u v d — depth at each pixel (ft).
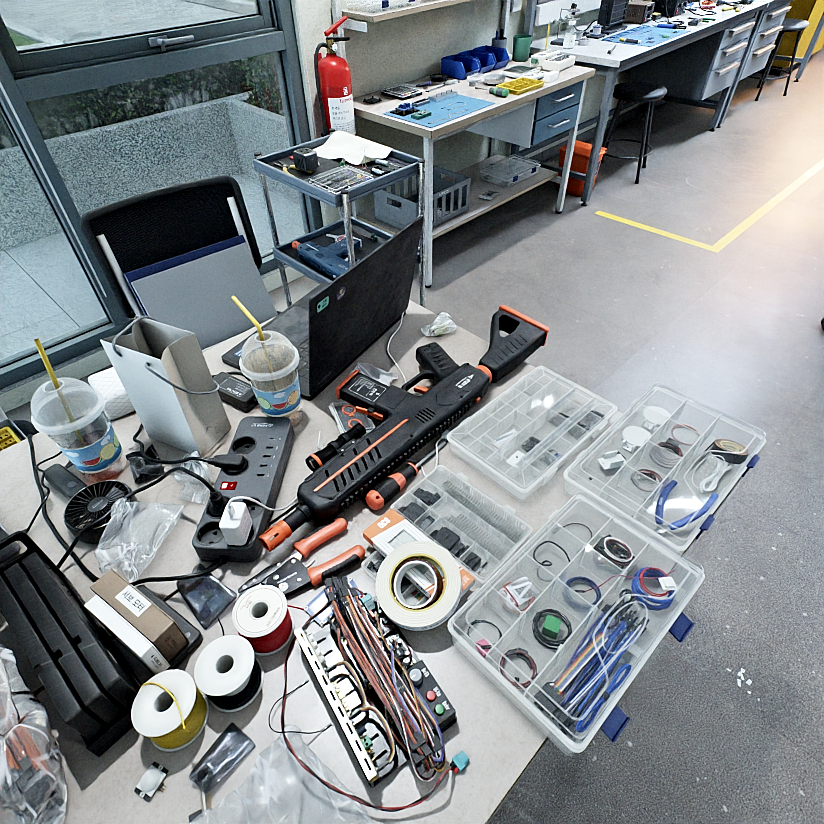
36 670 2.430
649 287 8.815
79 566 2.770
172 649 2.356
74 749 2.205
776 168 11.993
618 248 9.759
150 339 3.179
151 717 2.093
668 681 4.540
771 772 4.092
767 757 4.158
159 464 3.216
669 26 10.686
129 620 2.300
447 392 3.394
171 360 2.926
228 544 2.682
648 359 7.518
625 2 10.499
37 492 3.140
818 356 7.452
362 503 3.013
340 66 7.463
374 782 2.068
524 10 10.082
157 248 5.270
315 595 2.631
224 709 2.278
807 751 4.183
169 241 5.315
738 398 6.914
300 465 3.224
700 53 11.959
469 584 2.521
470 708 2.258
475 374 3.520
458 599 2.420
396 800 2.046
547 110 8.920
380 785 2.080
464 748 2.158
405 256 3.753
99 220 4.837
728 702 4.423
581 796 4.002
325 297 3.086
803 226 10.081
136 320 2.998
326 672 2.250
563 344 7.817
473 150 10.929
